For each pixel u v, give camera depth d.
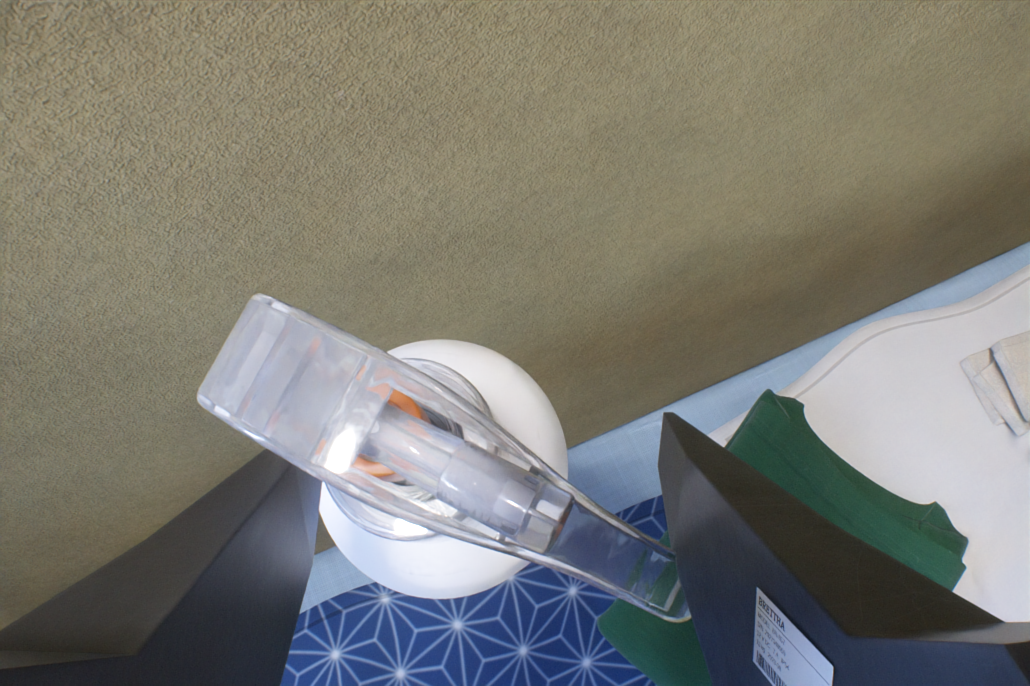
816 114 0.395
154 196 0.246
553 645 0.445
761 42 0.319
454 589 0.146
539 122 0.304
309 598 0.445
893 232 0.632
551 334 0.499
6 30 0.174
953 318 0.551
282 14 0.209
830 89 0.378
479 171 0.315
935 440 0.513
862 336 0.540
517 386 0.150
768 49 0.326
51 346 0.286
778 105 0.371
